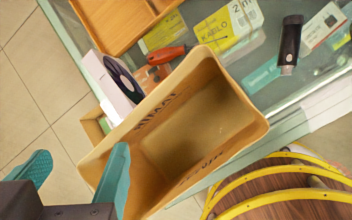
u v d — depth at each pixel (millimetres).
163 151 530
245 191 768
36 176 230
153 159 541
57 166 1794
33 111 1748
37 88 1694
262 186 749
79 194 1791
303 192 512
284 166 720
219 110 477
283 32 397
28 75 1692
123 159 211
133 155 485
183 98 445
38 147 1807
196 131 499
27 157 1859
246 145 261
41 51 1621
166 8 443
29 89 1716
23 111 1774
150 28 472
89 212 142
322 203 505
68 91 1628
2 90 1788
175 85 318
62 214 143
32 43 1627
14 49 1679
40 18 1569
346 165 1248
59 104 1671
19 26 1627
